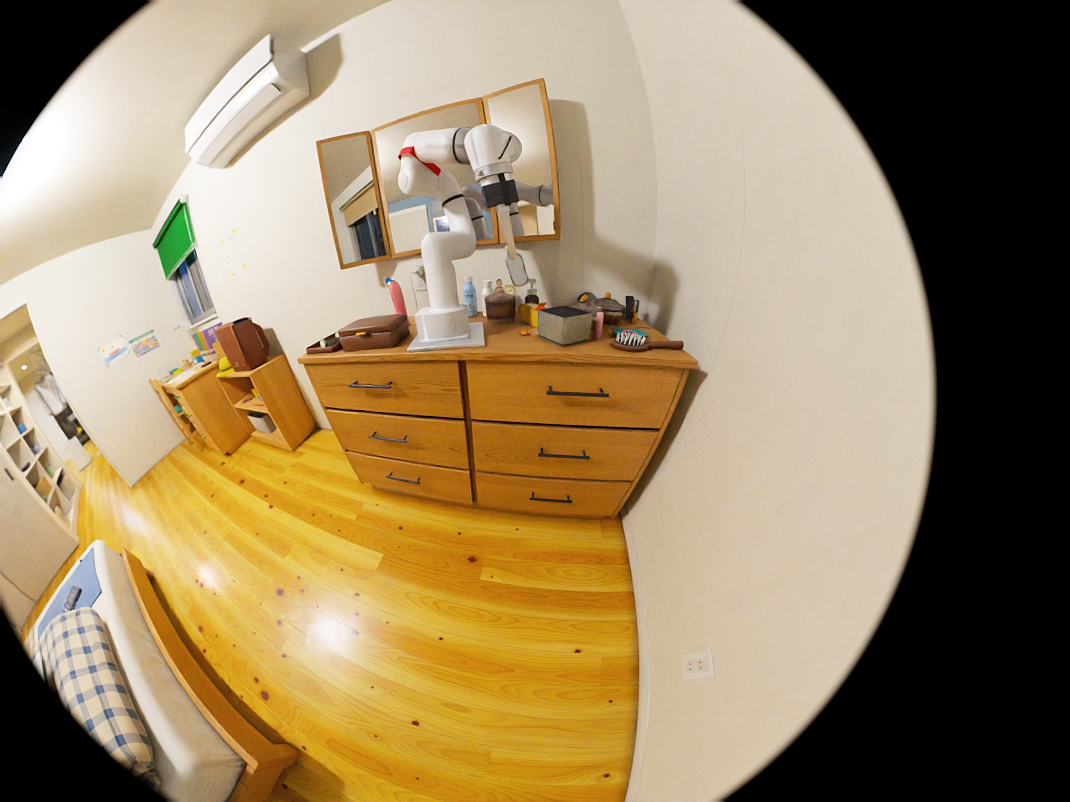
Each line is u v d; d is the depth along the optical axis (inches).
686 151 11.21
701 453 16.65
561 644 19.48
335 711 13.74
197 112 15.03
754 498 9.06
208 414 53.29
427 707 15.06
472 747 10.38
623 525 31.07
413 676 18.52
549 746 8.96
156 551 28.98
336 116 23.01
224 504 43.56
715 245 12.58
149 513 38.09
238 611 23.45
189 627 18.17
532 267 30.91
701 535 14.03
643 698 9.82
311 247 37.82
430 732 12.29
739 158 5.84
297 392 60.83
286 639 21.31
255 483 49.68
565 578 26.92
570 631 20.59
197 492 46.62
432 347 23.71
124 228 32.12
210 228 39.93
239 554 32.86
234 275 46.25
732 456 12.35
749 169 5.51
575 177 22.25
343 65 16.95
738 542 9.39
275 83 15.06
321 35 12.27
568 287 30.81
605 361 18.68
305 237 36.90
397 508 42.05
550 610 23.64
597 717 10.37
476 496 36.63
